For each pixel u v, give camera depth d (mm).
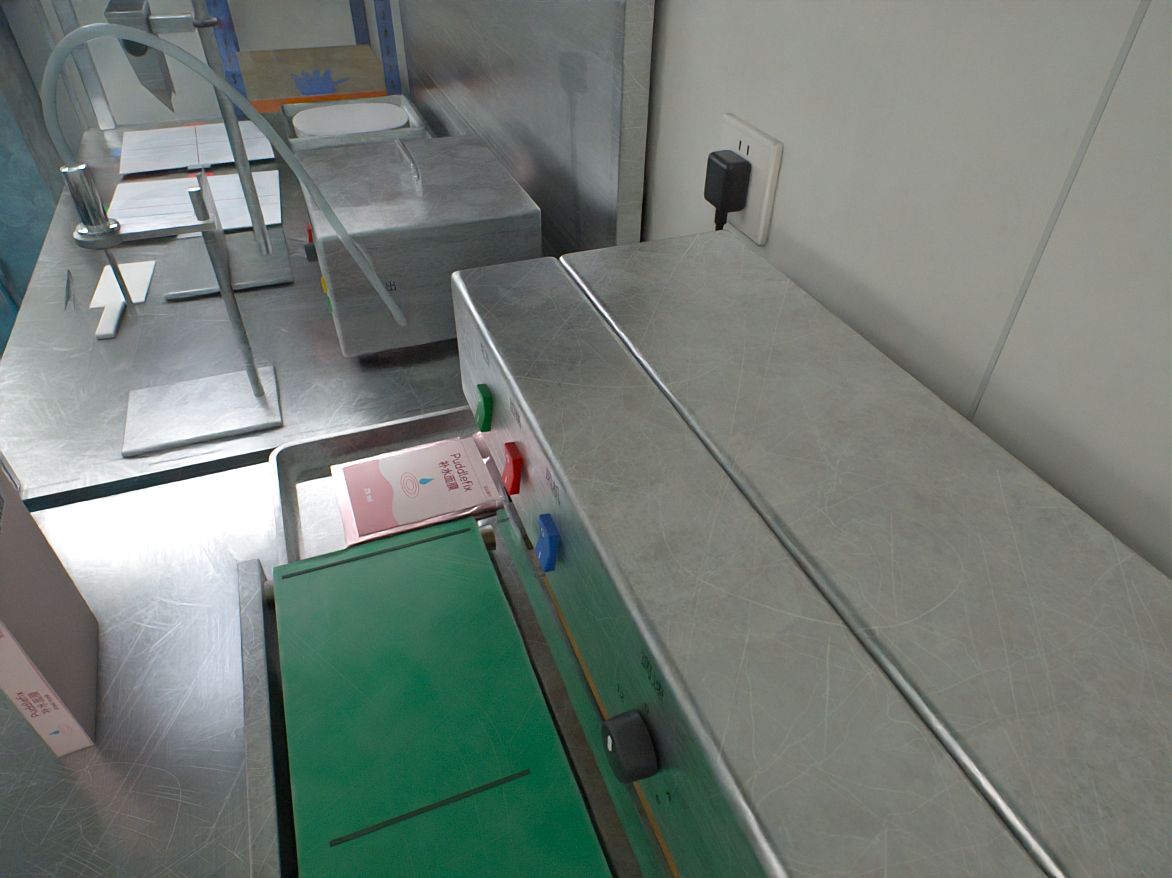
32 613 513
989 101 410
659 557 306
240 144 1049
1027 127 392
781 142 583
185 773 540
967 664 270
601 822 451
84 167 682
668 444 362
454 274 496
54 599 558
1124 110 346
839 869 216
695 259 517
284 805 440
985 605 290
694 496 334
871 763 240
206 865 494
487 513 725
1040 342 412
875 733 248
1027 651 274
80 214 700
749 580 298
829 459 356
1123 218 357
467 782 432
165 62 995
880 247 510
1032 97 386
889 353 525
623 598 294
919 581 299
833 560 307
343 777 433
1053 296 399
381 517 707
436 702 470
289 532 699
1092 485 402
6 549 501
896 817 227
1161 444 364
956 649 274
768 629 280
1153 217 345
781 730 248
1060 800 233
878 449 362
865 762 241
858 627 283
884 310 520
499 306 462
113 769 542
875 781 236
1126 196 354
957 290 457
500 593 537
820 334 443
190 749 554
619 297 474
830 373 412
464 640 506
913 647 275
